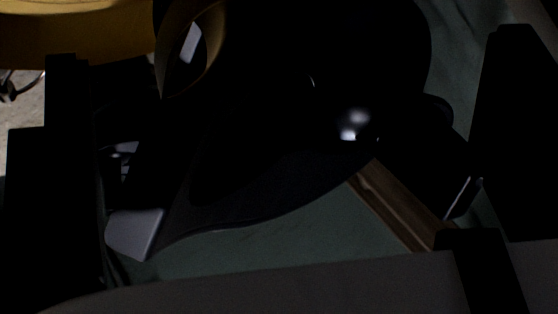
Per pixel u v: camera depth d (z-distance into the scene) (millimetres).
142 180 149
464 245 115
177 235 167
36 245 134
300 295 109
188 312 107
